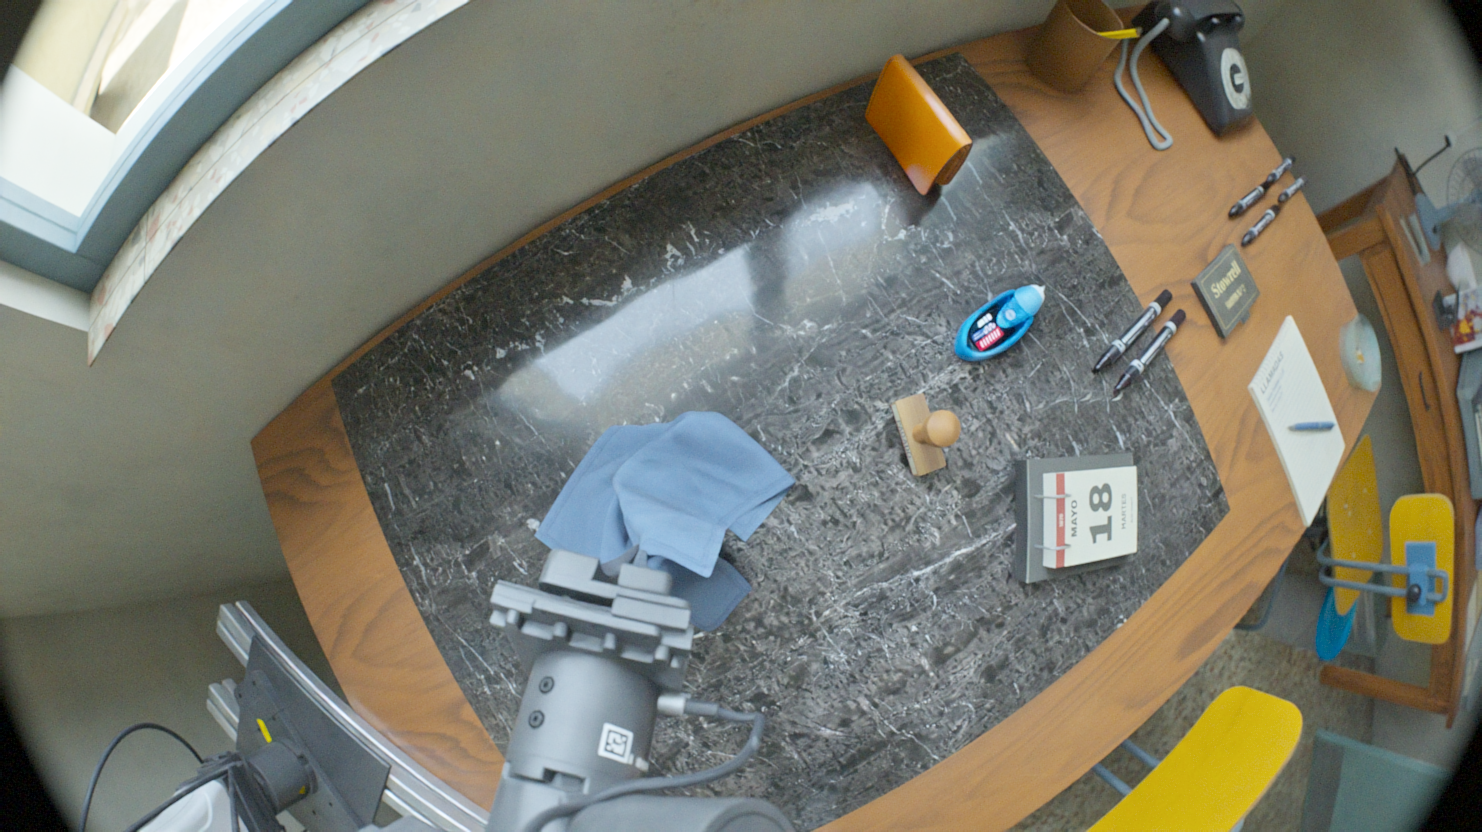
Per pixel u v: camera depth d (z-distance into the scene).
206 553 0.547
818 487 0.403
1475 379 0.380
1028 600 0.388
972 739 0.369
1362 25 0.481
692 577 0.343
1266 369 0.412
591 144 0.391
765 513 0.399
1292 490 0.398
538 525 0.397
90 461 0.230
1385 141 0.606
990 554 0.394
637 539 0.340
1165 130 0.464
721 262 0.429
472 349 0.418
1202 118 0.471
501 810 0.138
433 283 0.432
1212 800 0.327
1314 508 0.387
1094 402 0.413
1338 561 0.616
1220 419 0.412
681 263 0.429
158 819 0.115
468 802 0.351
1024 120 0.457
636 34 0.304
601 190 0.459
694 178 0.441
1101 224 0.441
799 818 0.359
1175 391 0.415
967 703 0.375
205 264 0.226
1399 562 0.445
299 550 0.390
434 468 0.403
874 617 0.387
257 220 0.236
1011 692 0.375
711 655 0.383
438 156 0.305
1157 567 0.390
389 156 0.276
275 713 0.310
